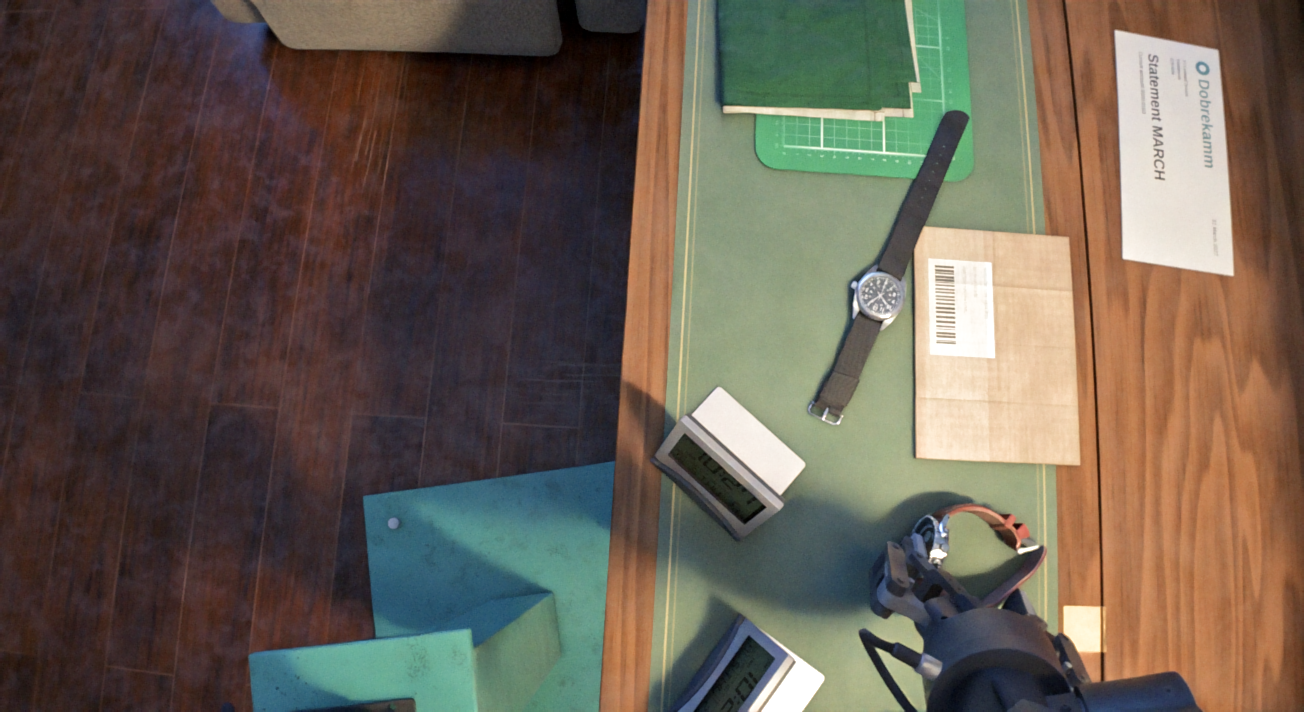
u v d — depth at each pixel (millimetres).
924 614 462
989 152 638
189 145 1435
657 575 569
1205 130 645
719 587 567
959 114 634
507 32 1302
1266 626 560
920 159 635
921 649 558
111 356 1350
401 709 549
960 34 659
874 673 555
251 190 1416
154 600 1264
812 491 582
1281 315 611
